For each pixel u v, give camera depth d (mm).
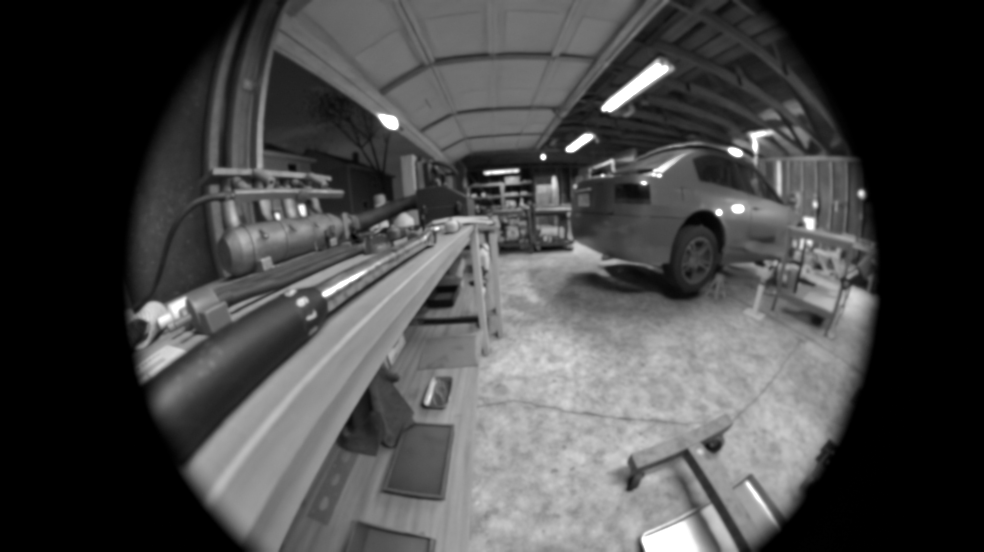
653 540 301
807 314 999
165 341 55
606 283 2489
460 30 1031
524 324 1776
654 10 630
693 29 1380
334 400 141
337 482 416
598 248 2045
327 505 332
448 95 2025
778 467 274
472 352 1137
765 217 1456
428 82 1661
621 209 1648
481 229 1355
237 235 254
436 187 847
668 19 770
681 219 1477
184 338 68
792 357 715
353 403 165
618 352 1297
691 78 1578
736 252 1584
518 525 457
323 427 119
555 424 866
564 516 469
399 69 1286
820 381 432
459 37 1110
